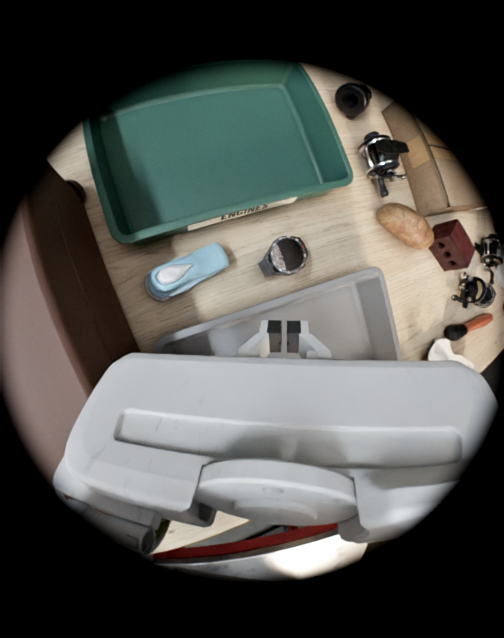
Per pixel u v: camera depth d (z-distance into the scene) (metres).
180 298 0.294
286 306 0.326
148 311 0.286
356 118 0.346
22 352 0.128
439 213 0.378
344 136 0.341
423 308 0.394
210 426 0.094
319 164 0.323
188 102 0.279
